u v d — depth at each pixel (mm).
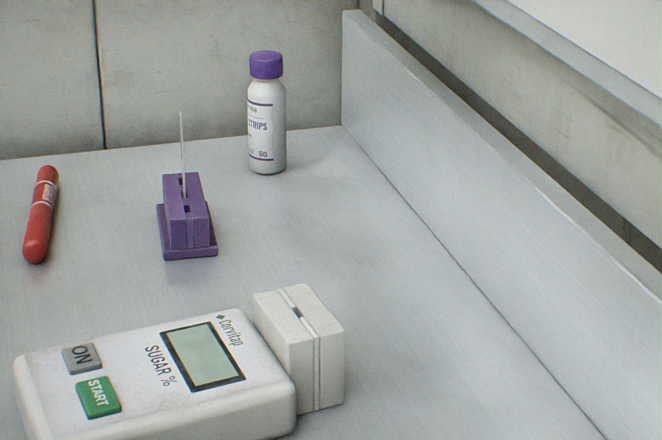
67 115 1048
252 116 953
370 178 972
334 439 650
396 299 793
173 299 782
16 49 1011
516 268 746
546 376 715
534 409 683
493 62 822
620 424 640
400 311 778
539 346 727
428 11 929
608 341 643
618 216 691
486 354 734
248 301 783
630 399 627
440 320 770
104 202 913
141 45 1048
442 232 864
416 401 686
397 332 754
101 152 1001
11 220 879
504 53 803
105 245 849
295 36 1097
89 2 1018
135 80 1058
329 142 1040
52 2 1007
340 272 824
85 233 864
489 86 833
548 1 657
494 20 813
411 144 906
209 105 1092
